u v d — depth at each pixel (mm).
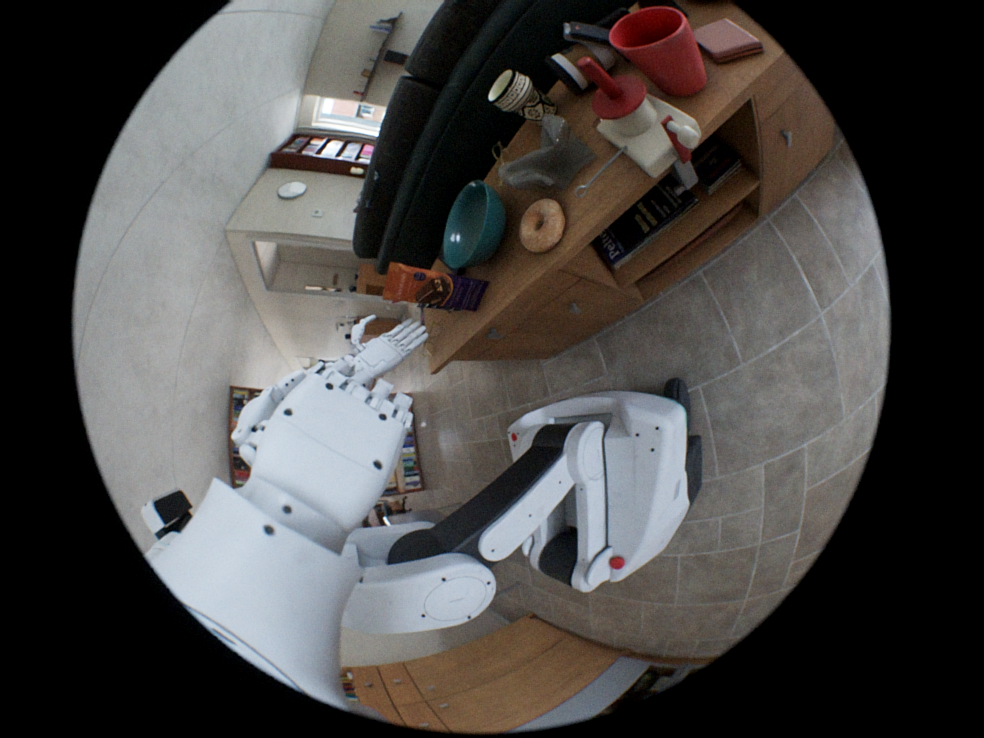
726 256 449
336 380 136
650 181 197
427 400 2561
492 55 263
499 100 277
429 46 252
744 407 371
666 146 144
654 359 674
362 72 1776
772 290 315
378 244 775
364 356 415
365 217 650
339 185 2513
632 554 296
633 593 412
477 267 514
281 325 3293
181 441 669
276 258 3371
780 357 285
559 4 136
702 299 532
